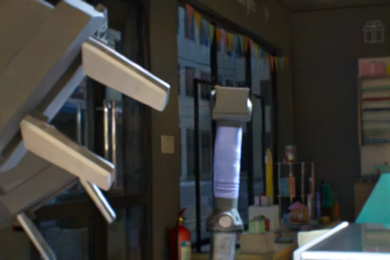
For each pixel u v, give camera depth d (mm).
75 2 471
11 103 426
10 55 443
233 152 951
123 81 472
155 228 4998
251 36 7693
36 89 435
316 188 9029
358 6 8901
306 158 9079
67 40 450
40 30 451
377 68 8604
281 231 6909
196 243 5473
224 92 940
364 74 8644
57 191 832
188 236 5115
